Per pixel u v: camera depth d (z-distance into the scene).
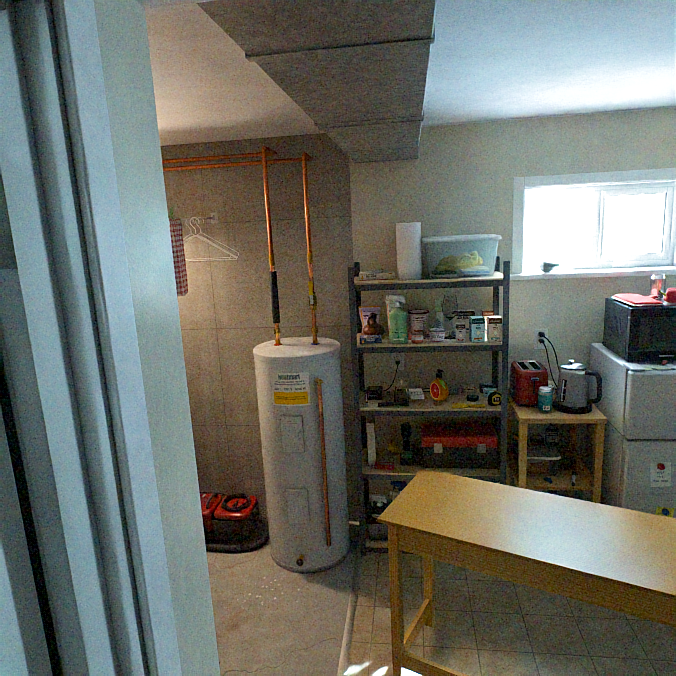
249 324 3.140
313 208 2.945
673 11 1.319
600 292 2.832
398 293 2.982
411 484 2.223
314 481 2.751
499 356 2.979
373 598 2.634
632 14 1.326
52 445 0.556
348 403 3.159
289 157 2.904
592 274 2.790
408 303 2.987
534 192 2.842
